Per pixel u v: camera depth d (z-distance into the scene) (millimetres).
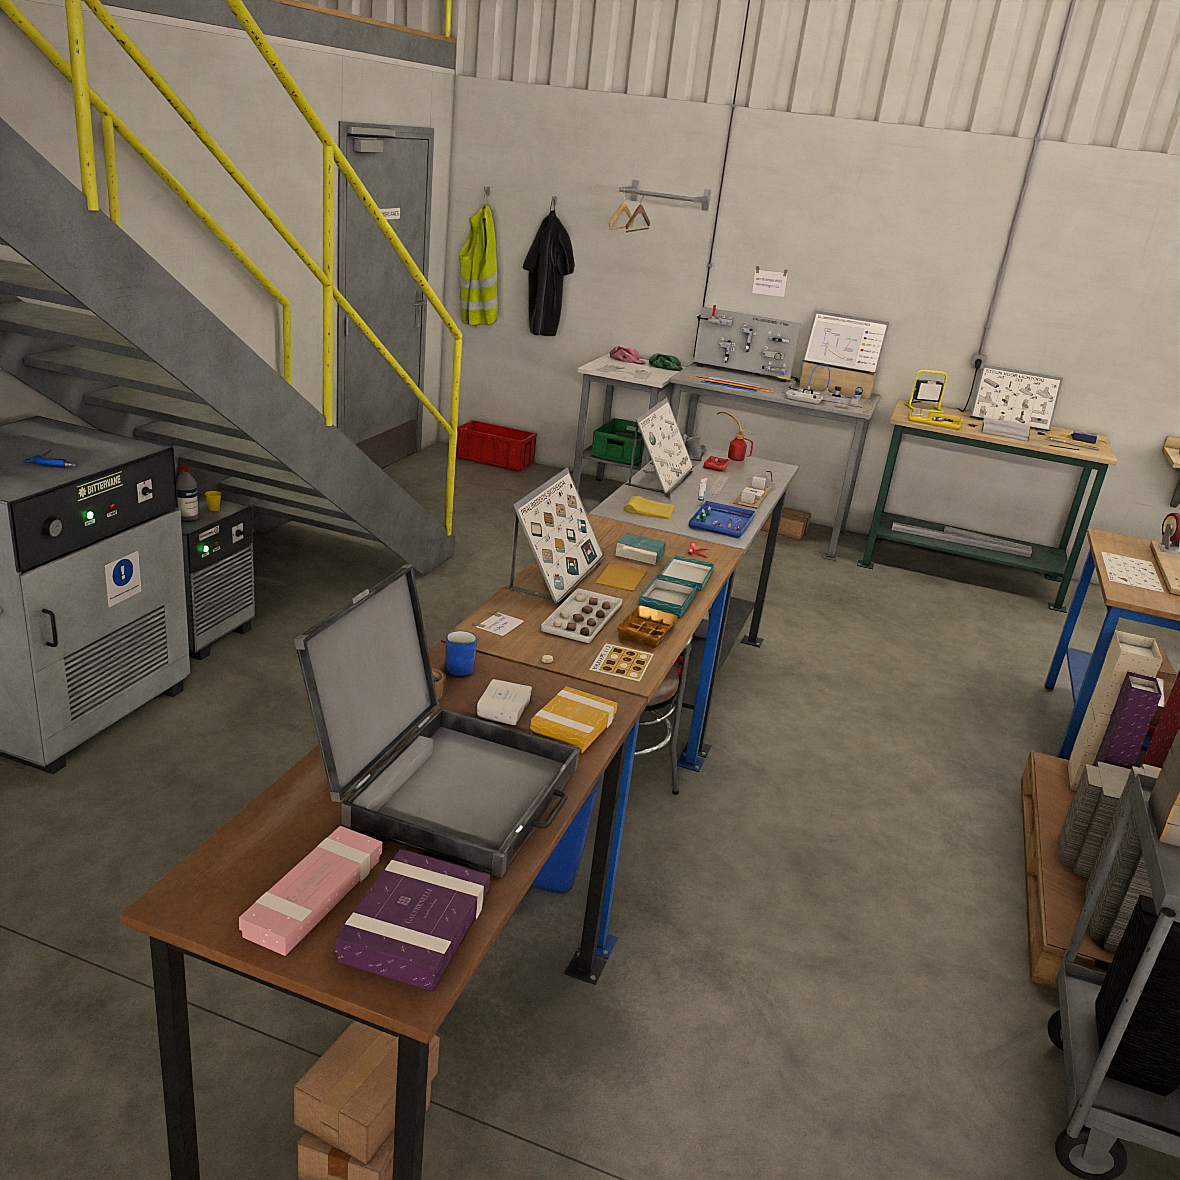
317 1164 2294
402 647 2293
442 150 6612
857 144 5905
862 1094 2714
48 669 3404
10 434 3682
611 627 3021
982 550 6076
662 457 4225
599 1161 2457
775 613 5431
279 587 5075
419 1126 1801
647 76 6163
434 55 6254
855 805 3912
